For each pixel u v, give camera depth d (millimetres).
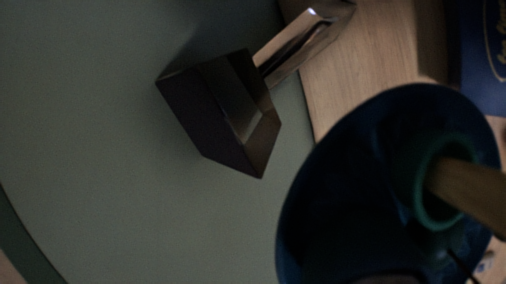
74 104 128
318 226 90
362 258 50
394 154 77
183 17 199
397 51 238
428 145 54
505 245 132
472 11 98
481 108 128
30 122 103
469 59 124
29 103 102
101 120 144
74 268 115
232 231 240
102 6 139
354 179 84
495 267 147
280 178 315
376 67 270
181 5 197
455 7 118
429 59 207
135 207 161
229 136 136
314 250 76
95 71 140
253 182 270
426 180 61
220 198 229
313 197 90
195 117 158
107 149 147
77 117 130
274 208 303
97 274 128
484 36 98
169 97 172
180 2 196
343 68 307
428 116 70
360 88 301
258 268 275
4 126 87
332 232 75
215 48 230
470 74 128
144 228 165
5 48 83
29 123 102
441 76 202
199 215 208
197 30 212
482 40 102
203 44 218
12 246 81
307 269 71
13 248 81
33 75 103
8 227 82
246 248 257
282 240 87
